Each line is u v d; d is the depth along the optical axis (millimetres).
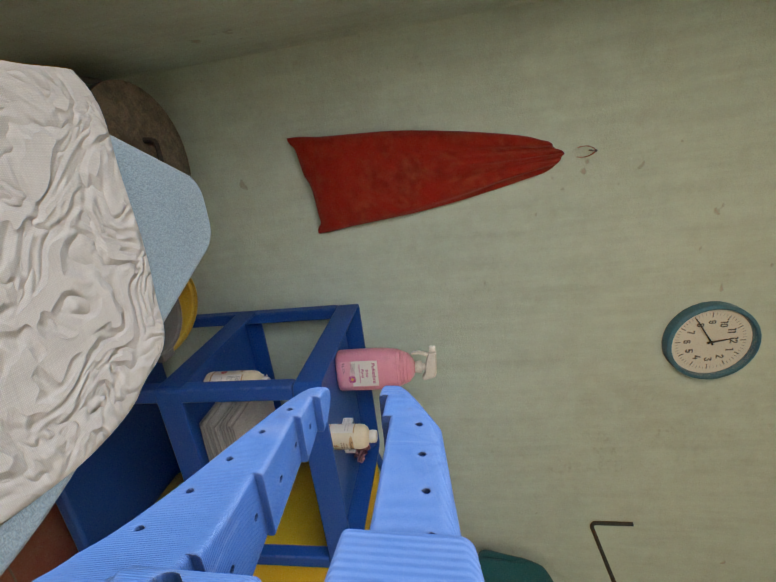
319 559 1041
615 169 1121
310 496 1291
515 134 1129
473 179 1143
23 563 1133
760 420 1295
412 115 1151
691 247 1158
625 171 1119
